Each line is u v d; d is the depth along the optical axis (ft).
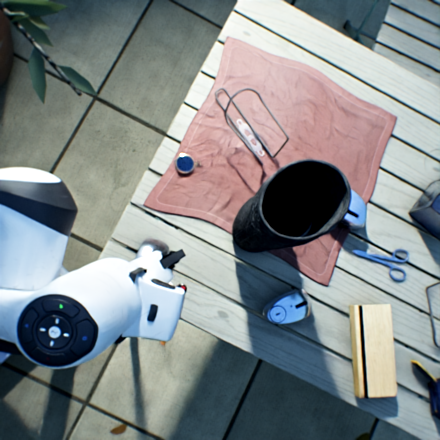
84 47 5.424
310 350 2.936
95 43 5.447
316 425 5.237
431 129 3.234
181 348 5.149
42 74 1.319
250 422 5.147
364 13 5.954
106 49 5.455
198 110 3.026
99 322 1.601
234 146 3.025
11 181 1.655
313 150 3.096
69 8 5.459
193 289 2.889
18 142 5.196
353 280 3.028
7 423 4.833
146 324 2.029
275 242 2.172
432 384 2.953
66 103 5.319
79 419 4.932
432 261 3.115
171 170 2.955
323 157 3.095
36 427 4.865
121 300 1.775
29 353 1.570
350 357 2.964
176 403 5.071
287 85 3.127
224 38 3.118
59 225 1.740
